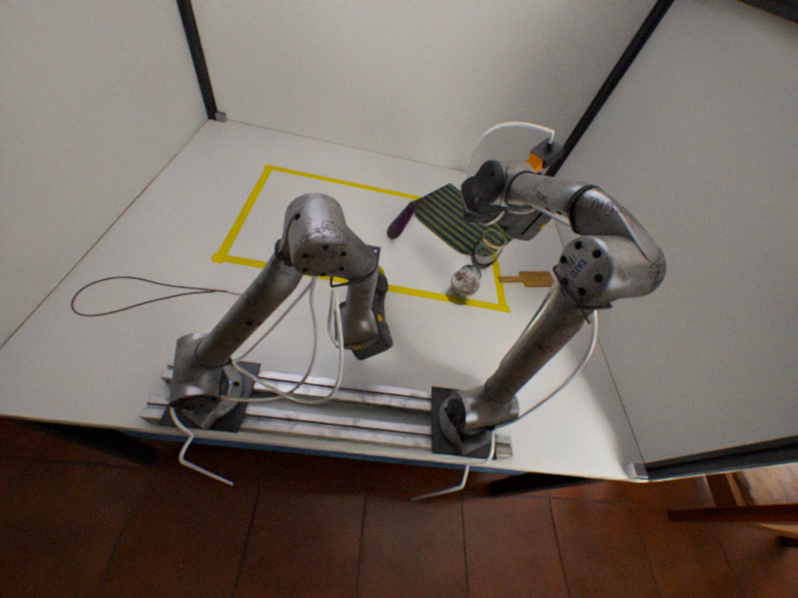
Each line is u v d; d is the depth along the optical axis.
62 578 0.916
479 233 1.103
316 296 0.819
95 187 0.756
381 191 1.136
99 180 0.764
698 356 0.653
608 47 0.968
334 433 0.598
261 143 1.164
